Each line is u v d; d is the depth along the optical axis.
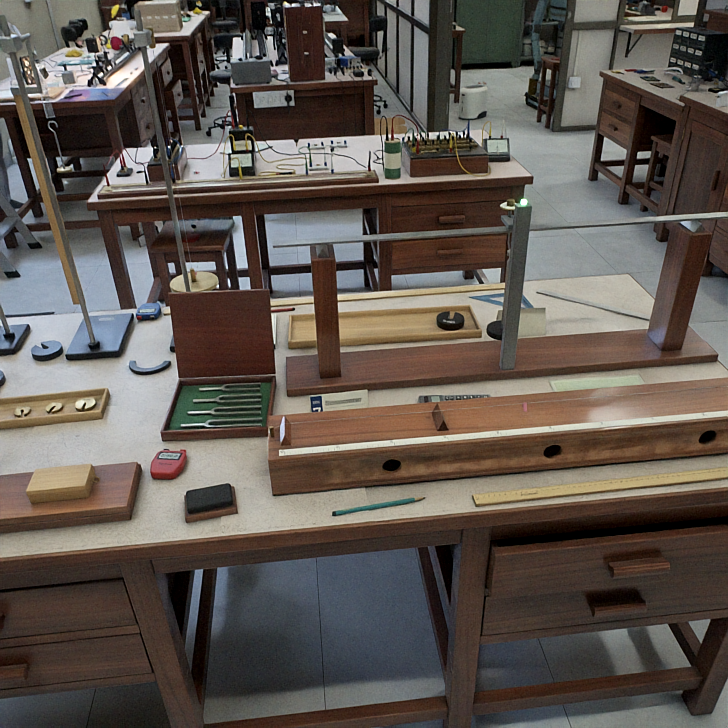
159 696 1.772
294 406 1.478
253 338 1.516
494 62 9.910
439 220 2.859
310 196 2.744
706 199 3.701
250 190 2.733
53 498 1.192
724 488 1.233
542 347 1.617
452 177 2.811
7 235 4.333
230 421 1.415
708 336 3.239
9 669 1.302
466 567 1.303
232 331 1.510
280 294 3.730
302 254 4.186
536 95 7.311
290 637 1.911
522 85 8.466
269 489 1.259
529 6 9.586
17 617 1.246
